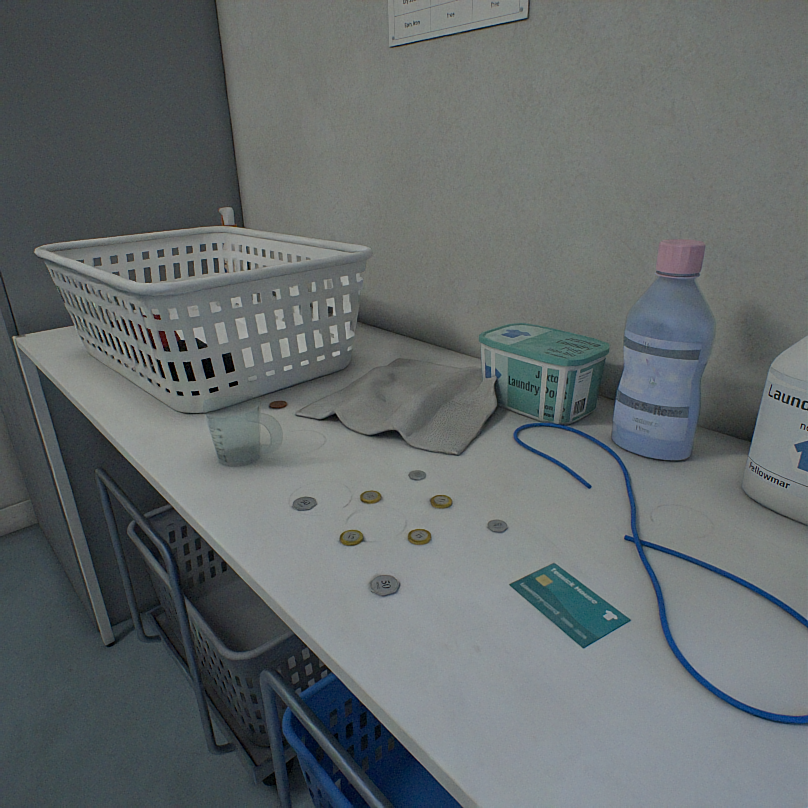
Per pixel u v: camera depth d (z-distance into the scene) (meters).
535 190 0.891
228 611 1.571
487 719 0.396
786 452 0.580
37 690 1.489
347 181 1.220
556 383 0.777
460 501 0.640
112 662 1.565
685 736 0.381
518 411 0.840
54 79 1.237
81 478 1.507
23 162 1.242
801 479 0.574
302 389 0.951
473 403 0.869
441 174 1.022
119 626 1.684
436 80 0.973
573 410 0.796
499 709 0.403
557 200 0.867
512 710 0.402
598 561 0.543
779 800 0.343
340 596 0.508
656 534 0.578
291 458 0.739
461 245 1.033
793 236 0.659
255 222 1.553
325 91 1.192
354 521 0.610
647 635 0.460
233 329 0.840
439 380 0.899
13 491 2.095
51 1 1.198
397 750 1.160
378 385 0.920
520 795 0.349
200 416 0.863
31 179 1.260
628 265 0.813
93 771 1.289
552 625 0.472
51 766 1.302
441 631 0.469
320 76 1.191
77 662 1.568
